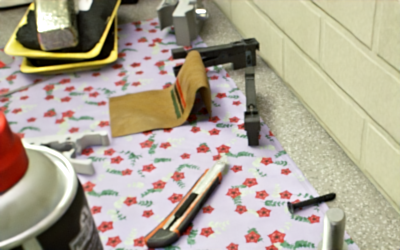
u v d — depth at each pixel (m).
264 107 0.729
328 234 0.486
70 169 0.318
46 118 0.695
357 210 0.580
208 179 0.594
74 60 0.783
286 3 0.695
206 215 0.566
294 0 0.670
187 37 0.847
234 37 0.890
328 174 0.625
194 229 0.550
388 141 0.558
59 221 0.295
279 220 0.564
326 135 0.684
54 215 0.288
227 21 0.937
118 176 0.610
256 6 0.798
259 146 0.661
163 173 0.616
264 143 0.666
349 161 0.644
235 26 0.917
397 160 0.553
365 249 0.537
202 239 0.540
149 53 0.838
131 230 0.546
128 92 0.749
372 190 0.605
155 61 0.819
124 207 0.571
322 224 0.561
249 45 0.787
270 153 0.651
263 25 0.794
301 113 0.721
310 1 0.630
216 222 0.559
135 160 0.633
